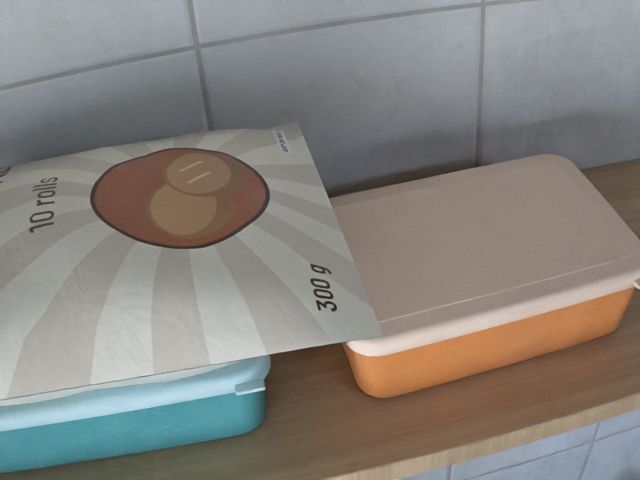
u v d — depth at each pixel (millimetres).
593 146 613
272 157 450
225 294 356
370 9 500
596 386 449
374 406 456
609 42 553
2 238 373
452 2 508
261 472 425
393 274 448
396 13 505
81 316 346
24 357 340
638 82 582
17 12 448
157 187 403
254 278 363
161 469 431
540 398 448
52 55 471
